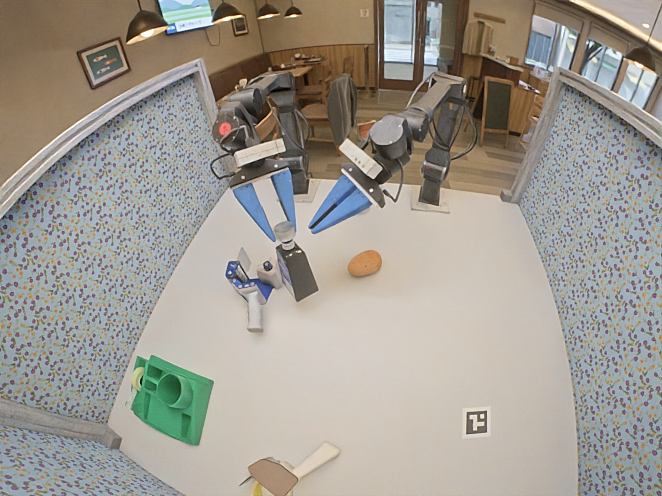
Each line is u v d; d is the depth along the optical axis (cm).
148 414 40.8
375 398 46.2
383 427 41.9
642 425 15.3
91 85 112.3
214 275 70.1
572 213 49.6
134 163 51.1
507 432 36.3
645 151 22.5
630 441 16.1
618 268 31.8
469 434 38.0
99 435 32.3
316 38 355.3
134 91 41.6
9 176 66.5
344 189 47.6
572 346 43.0
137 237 55.9
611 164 33.2
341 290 64.6
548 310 53.4
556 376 41.4
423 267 67.3
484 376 45.9
